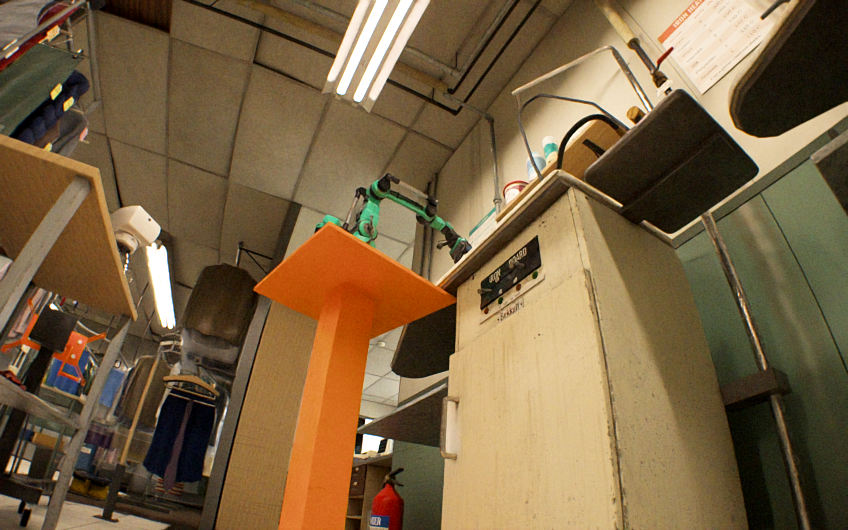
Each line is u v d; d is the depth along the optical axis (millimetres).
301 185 3370
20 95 1037
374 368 6782
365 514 3629
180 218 3760
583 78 1671
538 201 768
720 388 657
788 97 500
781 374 591
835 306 589
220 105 2670
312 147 3017
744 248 813
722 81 968
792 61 451
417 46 2297
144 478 5649
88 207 838
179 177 3302
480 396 748
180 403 2885
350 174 3235
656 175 697
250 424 2500
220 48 2299
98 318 6231
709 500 492
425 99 2423
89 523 1502
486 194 2241
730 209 871
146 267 4272
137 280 4944
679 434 528
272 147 2998
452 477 734
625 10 1498
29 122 1098
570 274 654
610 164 690
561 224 718
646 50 1315
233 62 2401
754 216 806
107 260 1037
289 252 4184
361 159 3100
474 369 801
